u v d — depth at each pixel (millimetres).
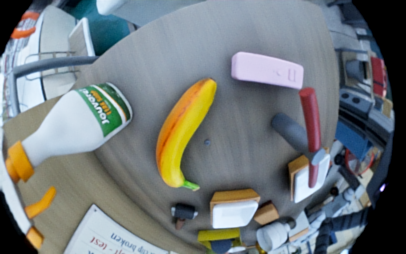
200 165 209
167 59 148
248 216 202
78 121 90
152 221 337
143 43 140
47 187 91
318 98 136
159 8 507
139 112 182
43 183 85
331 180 1294
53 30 519
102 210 195
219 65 145
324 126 151
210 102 143
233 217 237
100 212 182
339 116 296
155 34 134
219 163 203
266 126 169
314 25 86
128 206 278
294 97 145
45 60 153
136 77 161
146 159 219
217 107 167
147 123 188
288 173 201
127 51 146
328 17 376
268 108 158
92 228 137
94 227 143
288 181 211
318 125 67
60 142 68
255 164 198
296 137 106
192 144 194
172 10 581
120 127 155
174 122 143
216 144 189
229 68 144
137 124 191
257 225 313
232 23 119
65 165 153
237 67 119
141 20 568
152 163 221
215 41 133
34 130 93
